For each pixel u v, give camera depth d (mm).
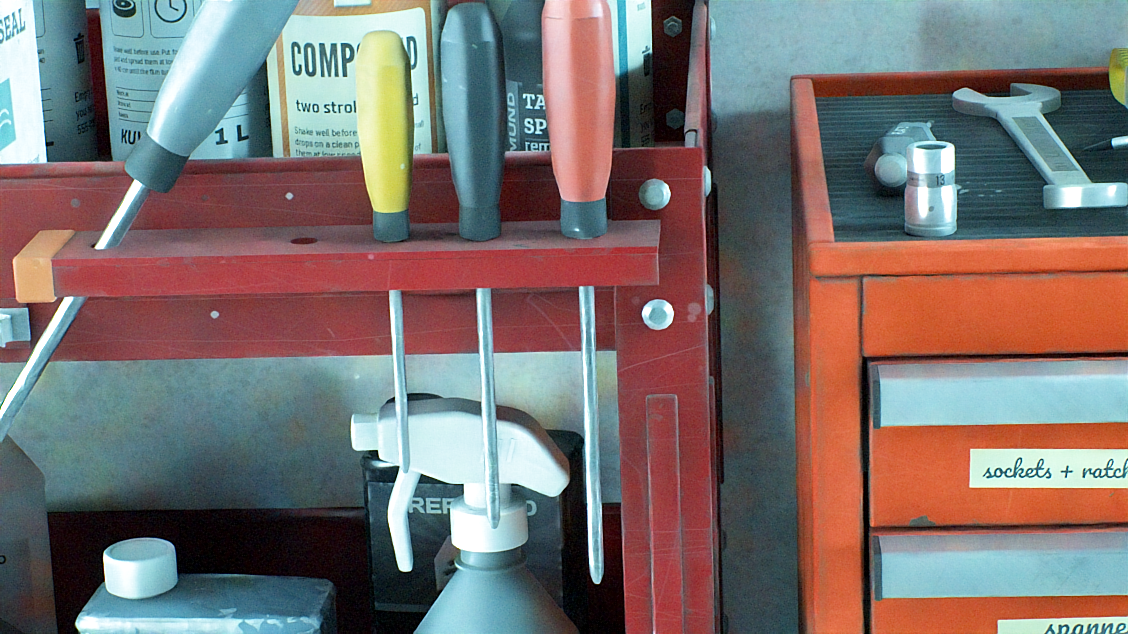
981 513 1209
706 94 1522
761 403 1633
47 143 1409
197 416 1654
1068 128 1436
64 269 1144
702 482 1199
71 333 1199
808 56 1577
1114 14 1561
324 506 1665
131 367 1648
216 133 1396
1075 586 1192
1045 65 1571
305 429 1652
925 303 1186
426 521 1476
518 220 1175
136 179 1143
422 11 1292
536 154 1167
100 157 1576
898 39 1571
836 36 1573
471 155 1131
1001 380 1171
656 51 1548
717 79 1583
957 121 1463
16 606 1524
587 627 1523
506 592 1266
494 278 1135
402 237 1148
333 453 1655
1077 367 1181
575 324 1186
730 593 1665
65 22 1405
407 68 1133
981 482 1205
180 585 1298
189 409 1653
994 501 1208
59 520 1641
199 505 1669
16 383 1177
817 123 1427
